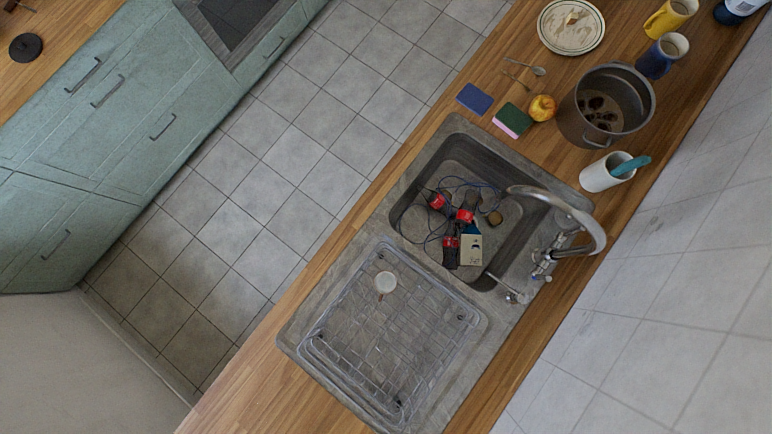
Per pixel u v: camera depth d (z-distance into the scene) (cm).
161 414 150.0
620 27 99.2
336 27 209.9
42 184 132.0
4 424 106.1
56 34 109.9
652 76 92.4
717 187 61.9
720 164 65.7
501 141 94.4
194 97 166.4
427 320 84.2
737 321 41.9
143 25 126.7
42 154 125.4
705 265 52.3
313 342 87.1
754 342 38.5
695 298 49.9
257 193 191.6
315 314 88.5
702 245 55.7
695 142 79.5
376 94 199.5
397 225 109.6
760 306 40.6
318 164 193.0
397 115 196.2
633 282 65.3
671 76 95.3
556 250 77.3
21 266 145.8
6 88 107.0
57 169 133.2
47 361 135.0
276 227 187.2
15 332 136.7
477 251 99.9
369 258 83.4
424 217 109.7
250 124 200.3
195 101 168.4
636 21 99.3
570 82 96.7
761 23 90.1
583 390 57.9
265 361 86.5
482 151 97.6
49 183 134.0
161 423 145.9
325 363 86.0
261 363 86.5
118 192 163.5
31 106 113.5
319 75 204.1
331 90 201.7
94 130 136.1
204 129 184.4
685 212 65.4
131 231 191.4
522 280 86.6
